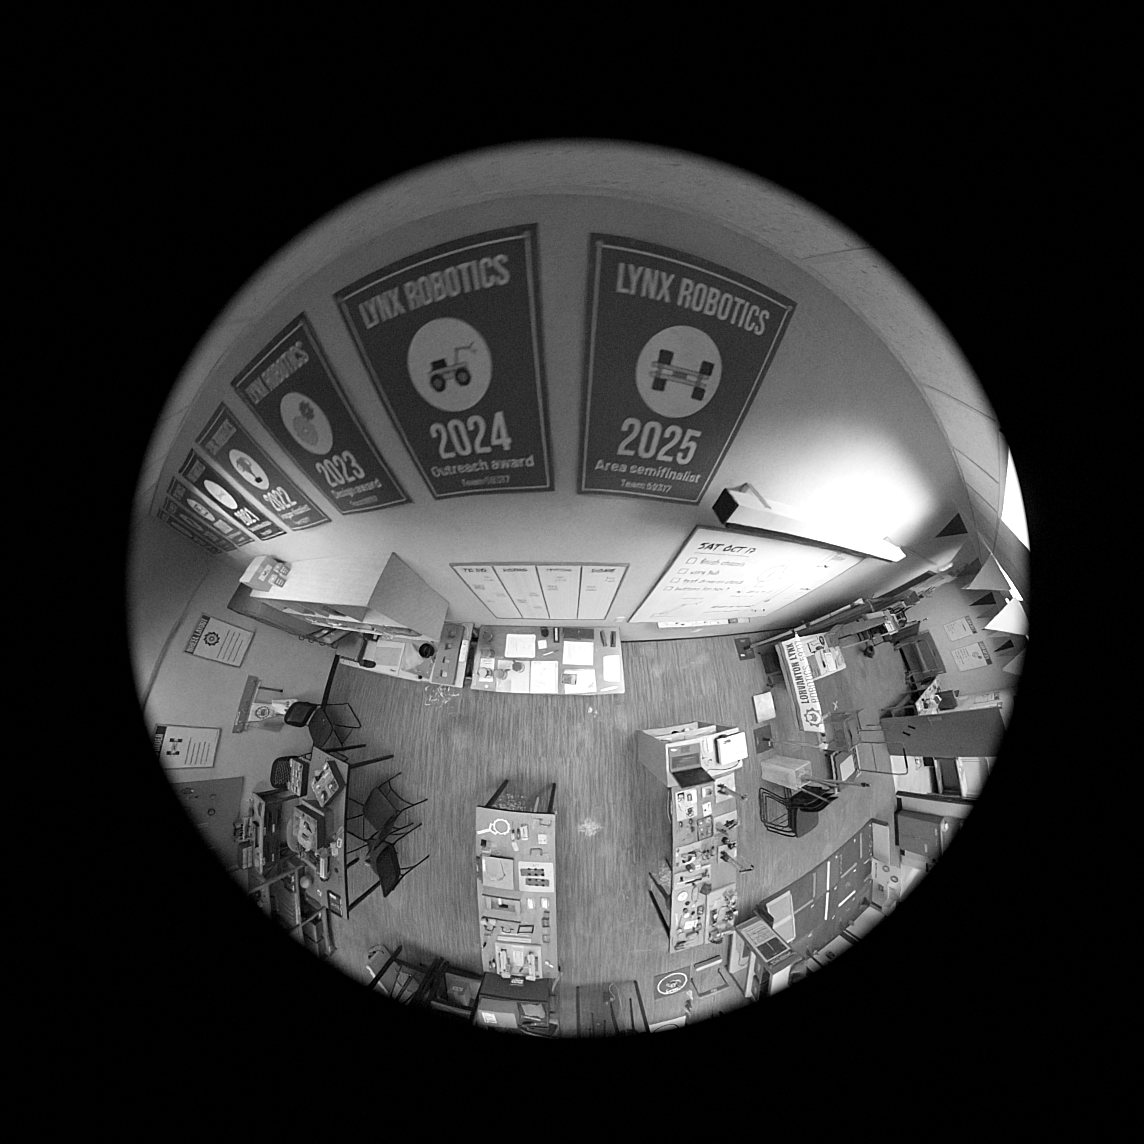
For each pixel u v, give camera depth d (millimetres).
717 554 894
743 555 891
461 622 1828
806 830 821
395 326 173
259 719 782
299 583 718
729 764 1213
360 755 1541
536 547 885
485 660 1717
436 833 1249
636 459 513
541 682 1644
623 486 600
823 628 1923
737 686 2262
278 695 1104
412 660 1577
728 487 571
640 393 355
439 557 919
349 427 320
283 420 213
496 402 366
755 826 1265
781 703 2081
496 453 485
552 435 461
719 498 528
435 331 207
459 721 1989
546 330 246
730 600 1413
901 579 1083
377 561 811
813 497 529
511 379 324
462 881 971
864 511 507
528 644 1814
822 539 534
